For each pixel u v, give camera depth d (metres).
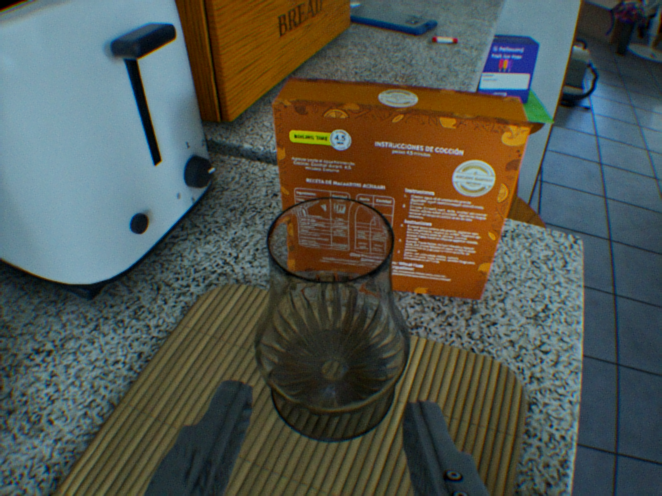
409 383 0.253
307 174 0.259
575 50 2.643
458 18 0.794
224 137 0.463
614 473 1.036
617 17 3.468
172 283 0.316
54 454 0.221
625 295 1.488
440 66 0.606
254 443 0.227
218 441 0.120
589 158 2.153
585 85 2.861
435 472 0.116
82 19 0.212
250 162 0.427
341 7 0.655
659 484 0.993
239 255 0.336
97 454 0.219
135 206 0.287
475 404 0.242
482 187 0.244
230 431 0.126
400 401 0.245
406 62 0.615
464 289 0.298
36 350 0.271
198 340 0.275
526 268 0.324
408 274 0.297
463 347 0.275
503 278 0.317
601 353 1.318
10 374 0.256
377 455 0.222
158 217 0.312
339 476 0.215
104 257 0.280
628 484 1.006
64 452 0.222
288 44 0.536
